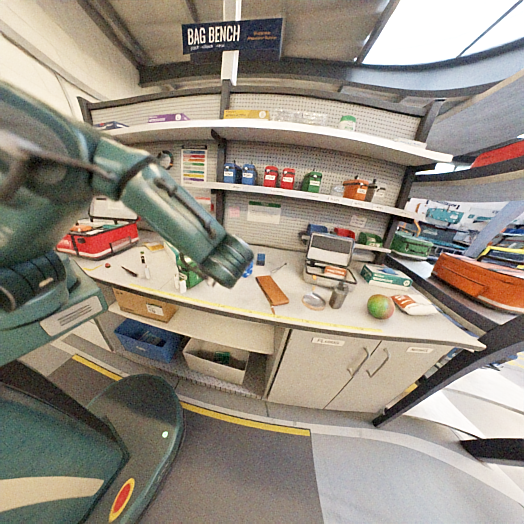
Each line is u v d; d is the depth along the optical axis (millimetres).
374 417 825
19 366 296
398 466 647
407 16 1316
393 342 512
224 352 1088
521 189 529
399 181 858
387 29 1364
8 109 93
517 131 707
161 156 1030
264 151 932
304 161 919
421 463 667
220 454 647
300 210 1043
